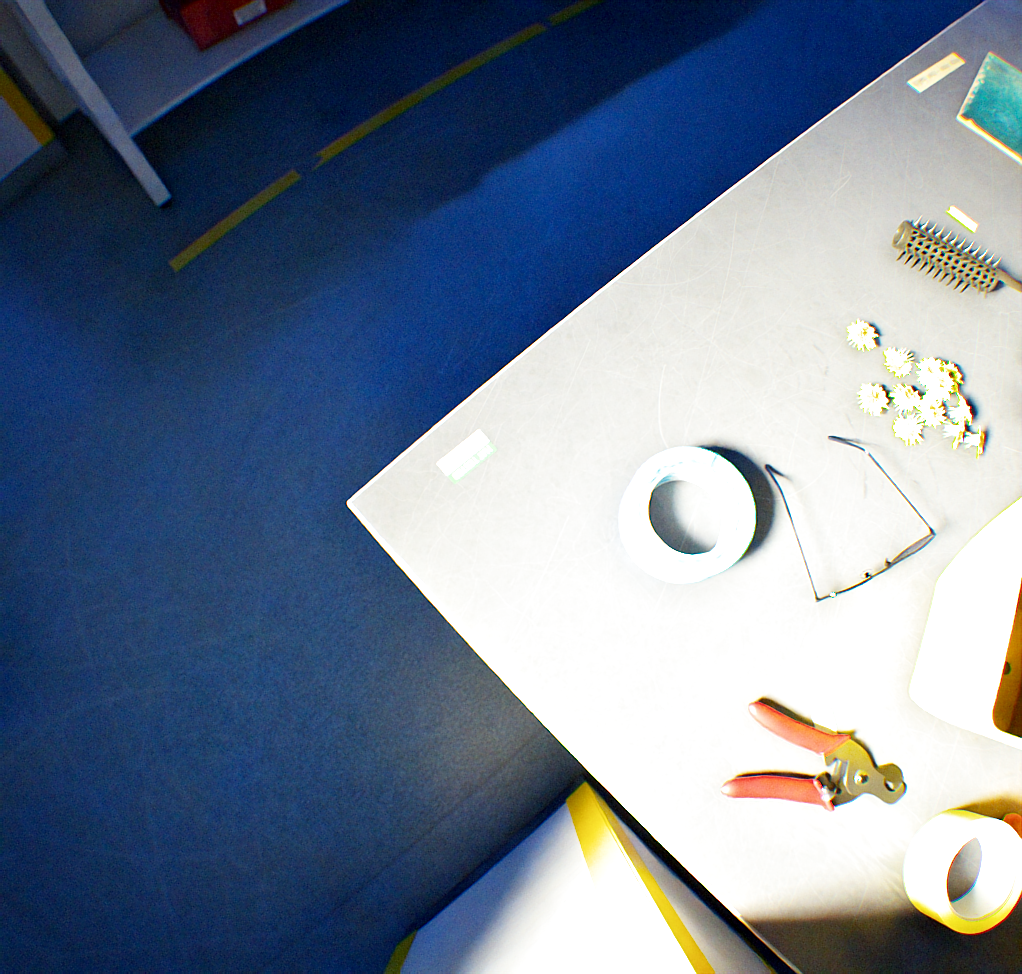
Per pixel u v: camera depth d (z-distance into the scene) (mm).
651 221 1673
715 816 501
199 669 1342
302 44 1901
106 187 1734
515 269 1624
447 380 1536
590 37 1899
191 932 1173
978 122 723
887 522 572
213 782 1272
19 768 1259
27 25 1424
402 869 1231
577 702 529
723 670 536
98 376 1545
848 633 543
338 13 1949
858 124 718
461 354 1555
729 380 611
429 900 1213
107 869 1204
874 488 581
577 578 558
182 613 1376
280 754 1295
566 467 586
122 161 1764
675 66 1862
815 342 624
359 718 1320
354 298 1601
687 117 1792
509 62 1857
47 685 1319
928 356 623
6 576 1391
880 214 675
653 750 517
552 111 1791
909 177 695
